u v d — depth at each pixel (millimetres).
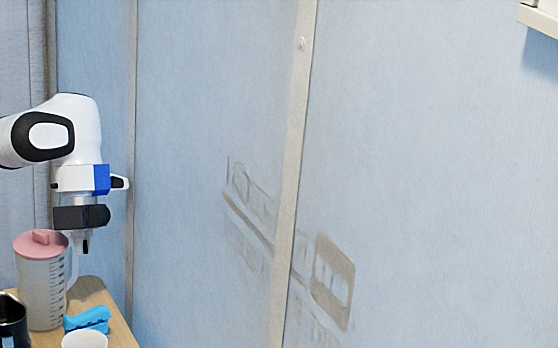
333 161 1088
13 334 1606
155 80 1583
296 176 1169
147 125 1650
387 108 975
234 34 1282
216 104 1370
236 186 1345
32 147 1627
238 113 1305
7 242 2369
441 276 931
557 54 749
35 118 1635
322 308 1162
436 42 887
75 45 1993
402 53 938
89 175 1695
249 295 1355
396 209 986
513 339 845
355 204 1058
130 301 1879
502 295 851
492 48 818
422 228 949
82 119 1695
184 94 1476
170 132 1554
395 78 955
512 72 799
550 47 755
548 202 781
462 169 878
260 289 1318
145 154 1681
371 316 1061
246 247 1342
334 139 1079
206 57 1379
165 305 1698
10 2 2113
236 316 1410
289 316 1247
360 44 1003
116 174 1854
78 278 1924
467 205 879
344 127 1056
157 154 1625
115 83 1780
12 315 1668
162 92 1561
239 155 1321
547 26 733
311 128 1123
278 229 1235
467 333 906
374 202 1022
